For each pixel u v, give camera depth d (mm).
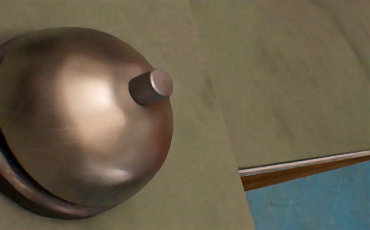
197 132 319
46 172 202
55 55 206
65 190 207
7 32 242
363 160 1105
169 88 210
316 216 2359
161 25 326
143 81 206
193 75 334
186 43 339
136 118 210
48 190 207
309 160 427
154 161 224
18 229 215
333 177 2591
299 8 508
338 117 494
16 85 201
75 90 201
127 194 225
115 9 300
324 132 463
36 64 203
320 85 487
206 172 313
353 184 2728
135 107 211
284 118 420
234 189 327
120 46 226
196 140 316
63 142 198
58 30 221
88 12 284
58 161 200
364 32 620
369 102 562
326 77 502
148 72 207
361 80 565
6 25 243
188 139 311
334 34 551
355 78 554
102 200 218
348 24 590
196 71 337
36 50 208
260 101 402
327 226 2402
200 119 325
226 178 325
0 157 205
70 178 204
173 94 314
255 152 376
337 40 552
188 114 318
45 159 200
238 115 375
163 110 225
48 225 226
